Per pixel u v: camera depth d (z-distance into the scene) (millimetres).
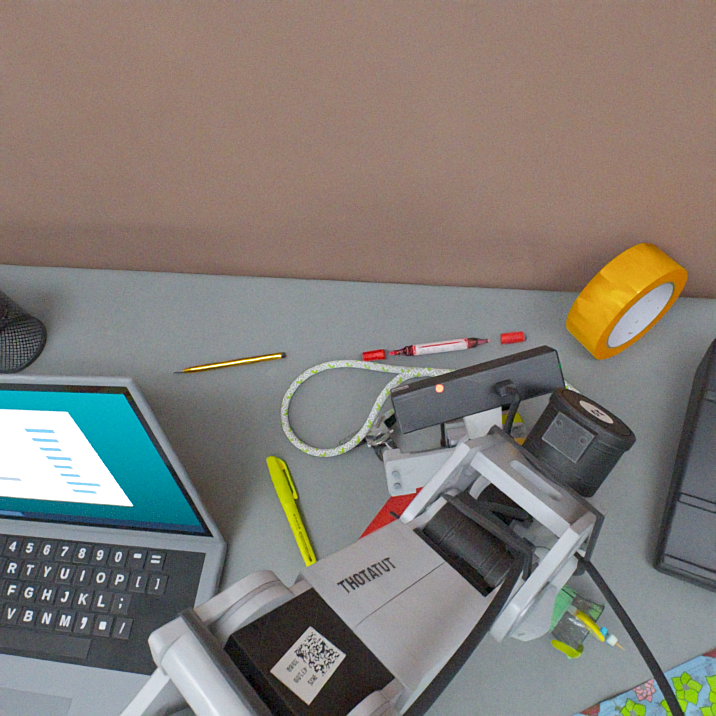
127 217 734
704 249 597
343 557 289
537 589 325
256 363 722
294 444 660
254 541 626
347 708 227
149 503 583
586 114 490
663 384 617
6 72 568
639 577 544
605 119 491
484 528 346
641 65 445
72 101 584
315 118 546
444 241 661
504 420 501
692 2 401
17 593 632
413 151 558
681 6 404
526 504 360
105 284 825
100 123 603
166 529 613
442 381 456
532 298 690
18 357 798
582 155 526
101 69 543
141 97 563
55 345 794
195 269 809
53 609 617
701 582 518
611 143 510
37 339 805
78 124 610
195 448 687
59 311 820
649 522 563
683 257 613
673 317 647
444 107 510
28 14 507
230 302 771
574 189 562
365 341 707
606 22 423
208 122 575
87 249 816
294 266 758
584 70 457
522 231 624
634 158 519
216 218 703
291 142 577
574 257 644
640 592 539
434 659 260
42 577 635
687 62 437
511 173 559
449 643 271
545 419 400
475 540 340
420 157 563
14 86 581
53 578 633
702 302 649
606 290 562
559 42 442
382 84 501
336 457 650
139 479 556
